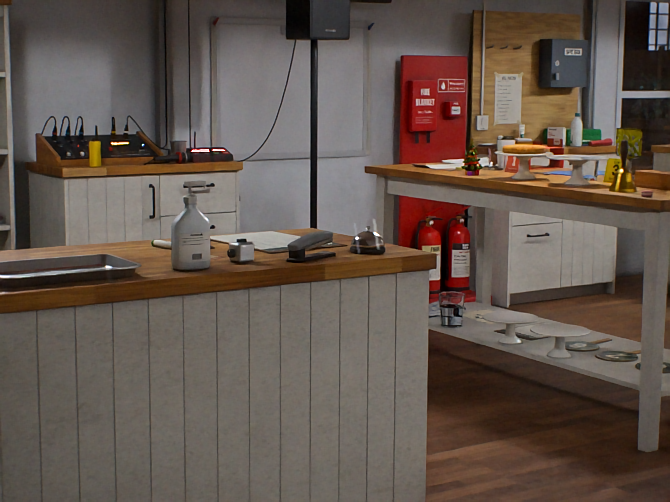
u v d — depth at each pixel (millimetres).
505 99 7296
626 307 7068
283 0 6506
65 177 5336
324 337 2731
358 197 6931
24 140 5819
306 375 2717
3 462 2354
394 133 7011
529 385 5271
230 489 2645
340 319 2749
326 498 2790
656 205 4165
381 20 6866
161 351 2511
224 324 2585
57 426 2406
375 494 2867
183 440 2566
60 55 5867
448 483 3998
